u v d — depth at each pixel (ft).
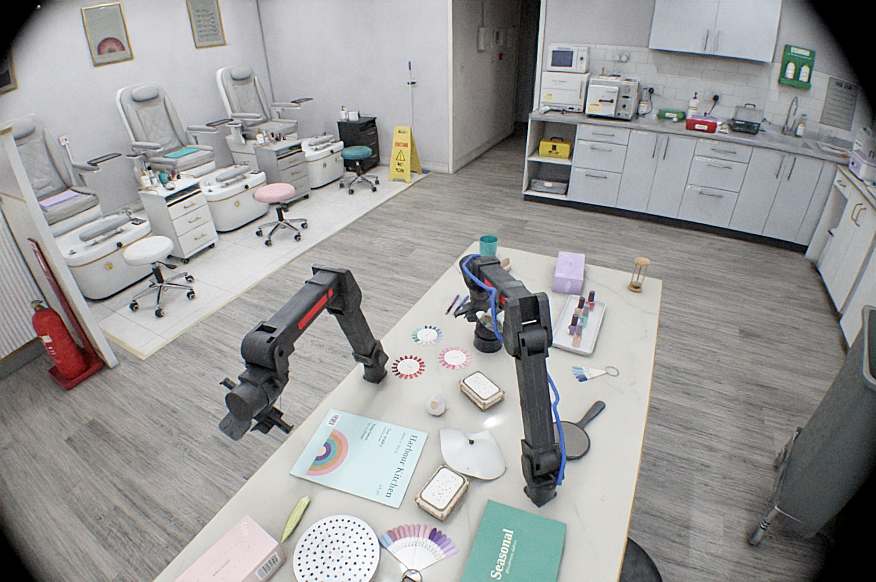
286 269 11.101
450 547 2.709
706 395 6.955
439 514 2.797
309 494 3.069
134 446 6.422
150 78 14.399
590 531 2.754
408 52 15.567
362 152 15.165
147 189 10.493
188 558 2.641
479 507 2.950
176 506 5.570
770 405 6.649
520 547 2.625
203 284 10.609
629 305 4.927
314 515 2.928
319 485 3.131
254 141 16.340
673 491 5.536
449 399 3.813
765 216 10.995
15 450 6.207
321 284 2.839
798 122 10.813
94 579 4.601
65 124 12.278
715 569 4.585
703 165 11.197
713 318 8.736
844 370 4.209
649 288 5.215
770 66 10.498
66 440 6.470
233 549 2.496
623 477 3.082
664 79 12.110
